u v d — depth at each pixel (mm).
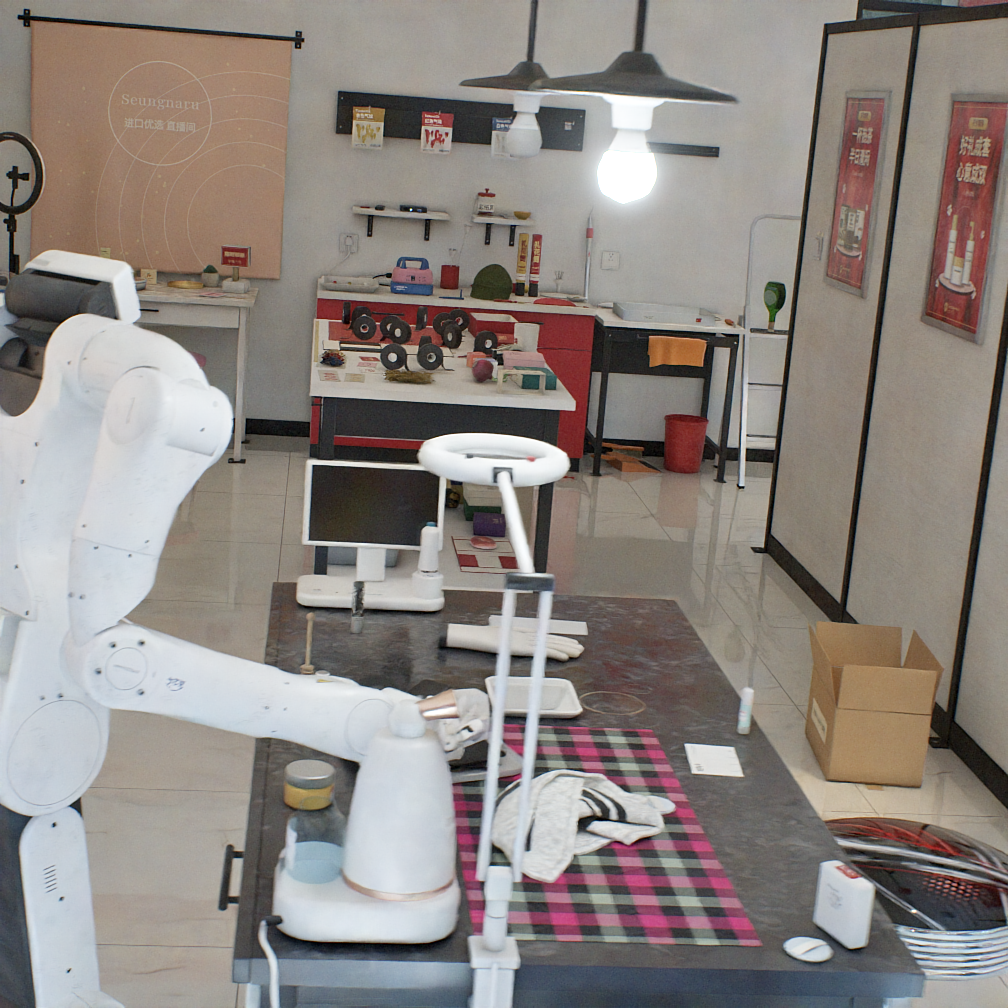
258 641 5493
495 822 2125
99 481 1787
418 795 1836
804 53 8466
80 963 2123
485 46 8315
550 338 8126
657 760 2435
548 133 8419
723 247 8652
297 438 8633
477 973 1822
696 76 8442
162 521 1798
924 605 5303
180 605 5800
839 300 6320
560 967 1842
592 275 8623
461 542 5897
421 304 8012
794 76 8487
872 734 4657
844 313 6252
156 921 3643
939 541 5205
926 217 5461
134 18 8135
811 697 4973
